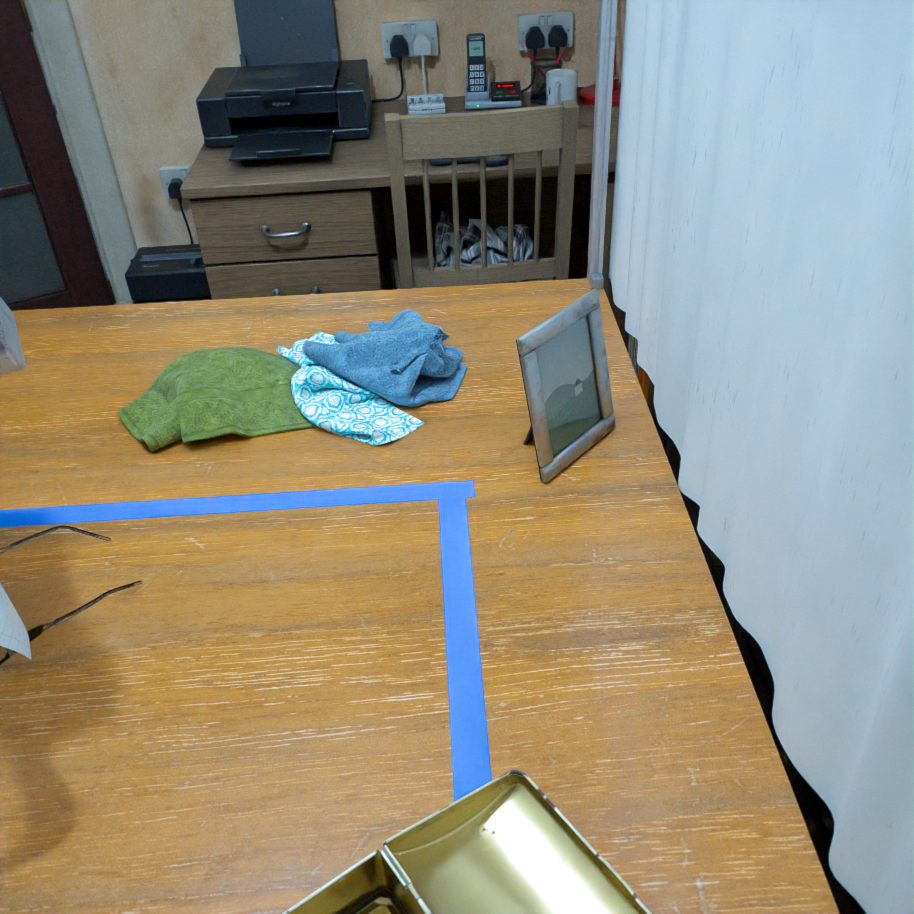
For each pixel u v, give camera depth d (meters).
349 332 1.304
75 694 0.797
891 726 0.540
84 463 1.073
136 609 0.877
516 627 0.837
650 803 0.689
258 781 0.719
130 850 0.677
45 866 0.670
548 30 2.413
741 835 0.666
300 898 0.642
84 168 2.575
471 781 0.710
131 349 1.290
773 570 0.760
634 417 1.101
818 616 0.637
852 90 0.559
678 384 1.018
